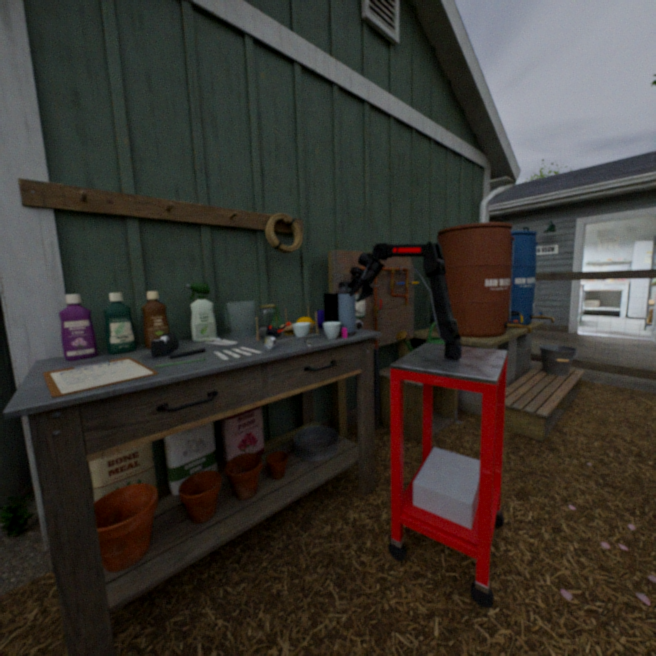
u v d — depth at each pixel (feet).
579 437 6.524
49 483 2.296
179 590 3.495
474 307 7.375
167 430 2.838
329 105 6.224
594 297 26.469
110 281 4.001
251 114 5.064
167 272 4.448
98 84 3.769
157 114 4.213
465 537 3.292
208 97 4.644
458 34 7.952
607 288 24.363
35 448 2.229
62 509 2.359
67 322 3.390
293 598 3.369
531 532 4.144
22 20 3.248
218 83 4.726
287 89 5.545
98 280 3.916
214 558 3.891
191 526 3.629
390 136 7.531
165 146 4.308
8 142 3.248
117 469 3.676
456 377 3.064
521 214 19.595
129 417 2.623
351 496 4.939
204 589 3.498
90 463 3.526
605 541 3.972
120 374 2.794
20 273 3.382
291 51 5.430
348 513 4.579
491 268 7.191
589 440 6.394
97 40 3.731
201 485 3.947
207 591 3.474
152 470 3.966
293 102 5.651
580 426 6.994
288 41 5.375
